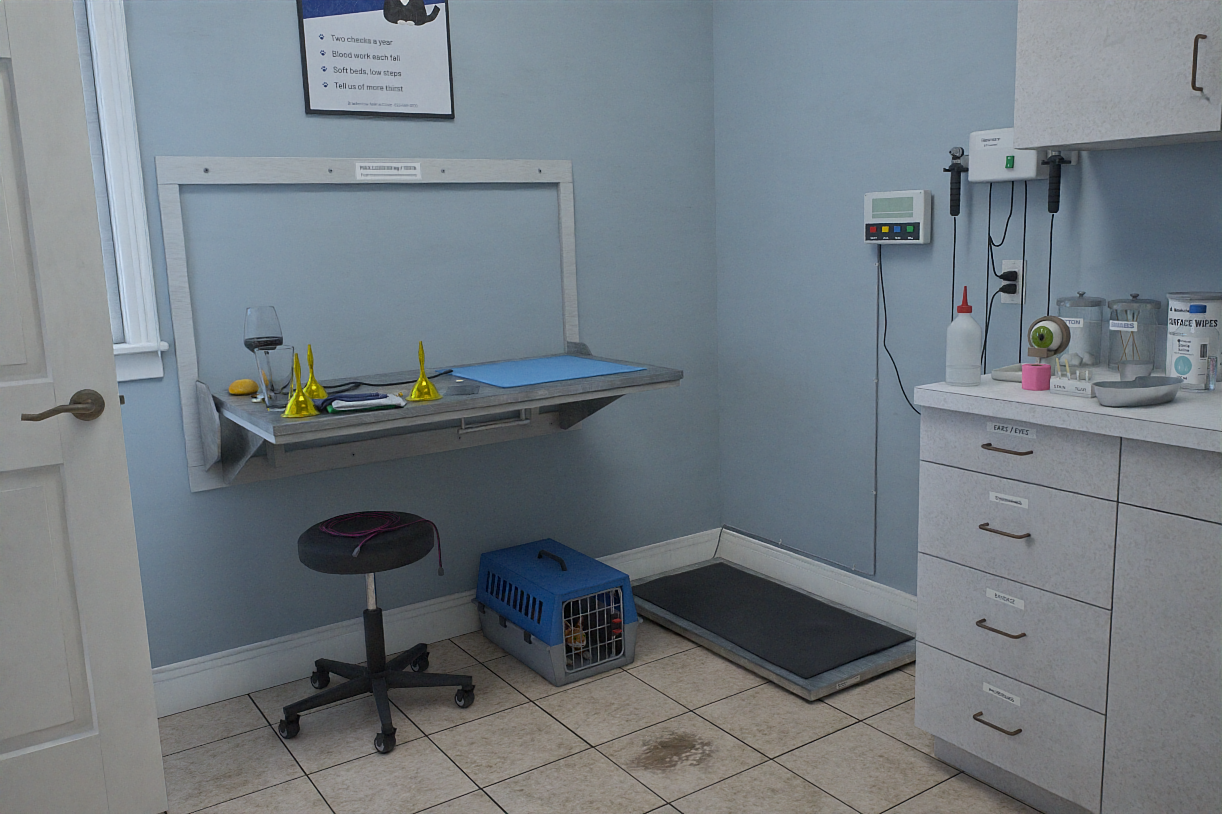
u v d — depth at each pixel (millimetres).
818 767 2396
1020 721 2126
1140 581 1869
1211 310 2127
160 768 2268
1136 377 2010
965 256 2778
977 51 2669
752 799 2273
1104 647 1946
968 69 2698
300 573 2931
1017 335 2675
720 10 3473
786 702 2723
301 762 2496
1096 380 2228
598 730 2606
